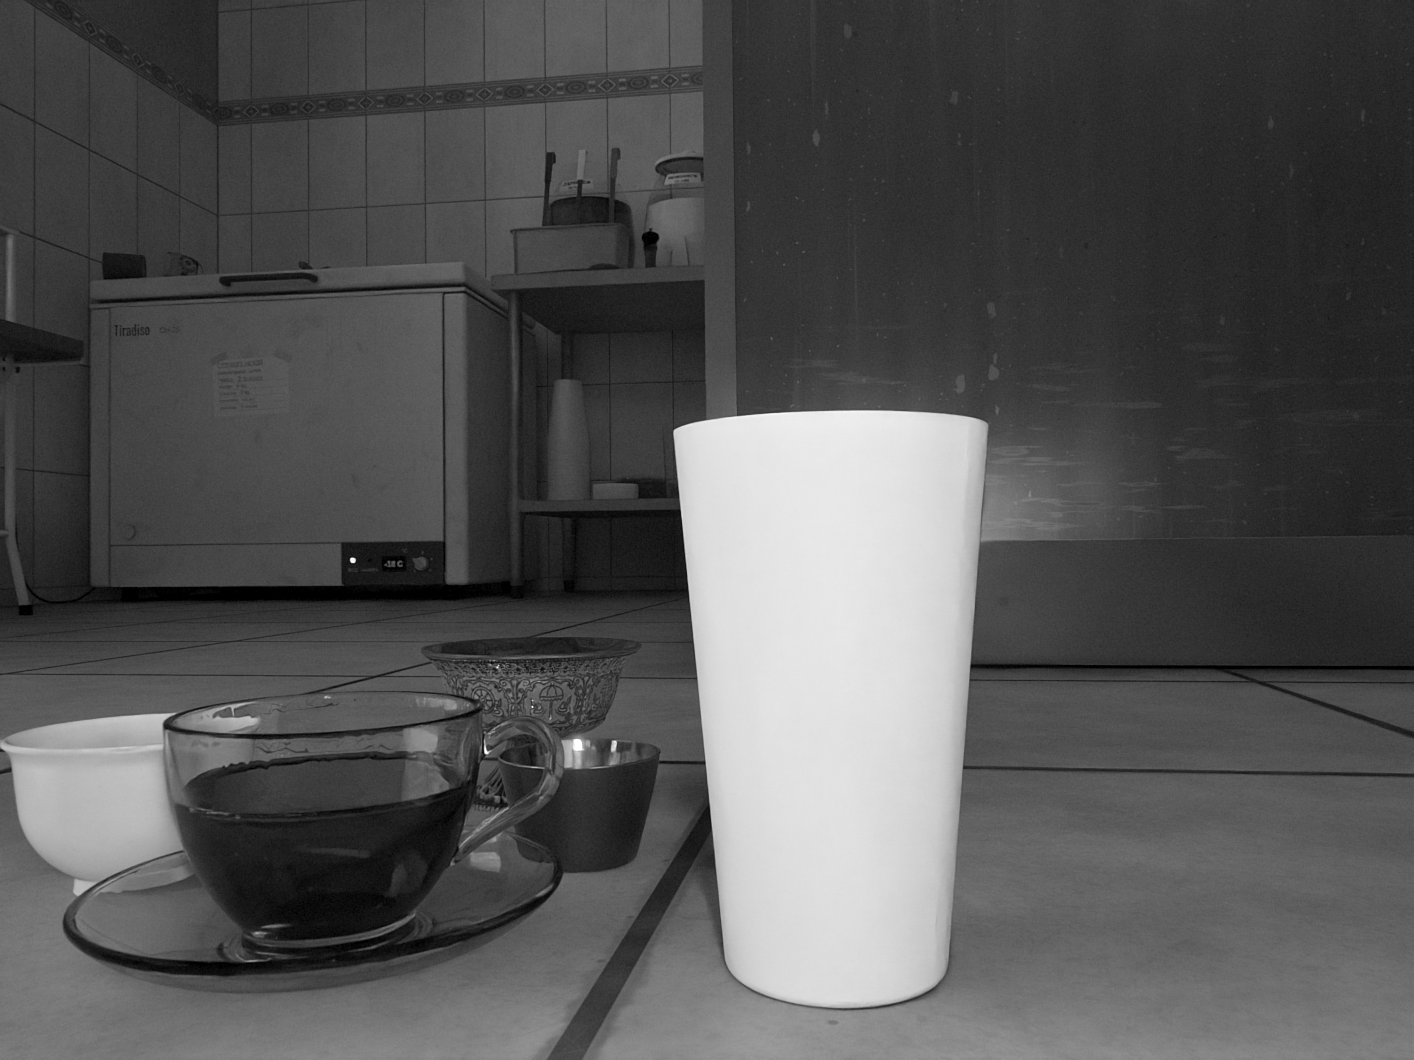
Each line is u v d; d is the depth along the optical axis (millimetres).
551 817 394
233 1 3619
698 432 285
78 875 368
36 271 2818
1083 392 1062
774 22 1113
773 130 1111
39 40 2839
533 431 3316
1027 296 1071
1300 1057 249
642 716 778
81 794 355
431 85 3515
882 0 1097
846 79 1101
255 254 3590
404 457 2785
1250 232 1043
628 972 304
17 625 1926
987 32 1082
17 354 2195
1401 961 306
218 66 3624
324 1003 285
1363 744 639
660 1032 265
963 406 1078
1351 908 351
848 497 267
